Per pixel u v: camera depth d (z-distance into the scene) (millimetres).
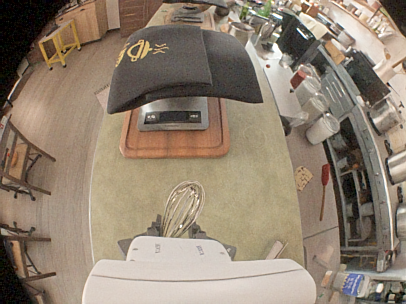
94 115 1262
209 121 377
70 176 1042
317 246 602
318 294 533
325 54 1460
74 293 718
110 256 251
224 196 356
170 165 344
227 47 308
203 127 343
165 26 289
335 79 1453
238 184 372
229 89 275
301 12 1608
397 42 649
